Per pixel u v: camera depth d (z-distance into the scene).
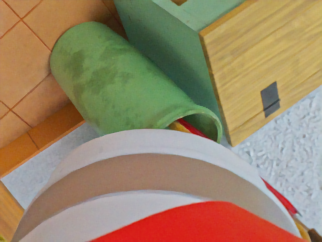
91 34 1.438
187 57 1.256
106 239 0.091
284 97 1.317
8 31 1.418
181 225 0.095
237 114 1.264
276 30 1.174
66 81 1.424
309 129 1.310
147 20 1.355
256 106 1.282
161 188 0.110
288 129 1.330
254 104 1.275
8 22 1.402
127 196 0.108
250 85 1.232
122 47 1.373
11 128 1.590
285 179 1.242
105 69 1.313
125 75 1.278
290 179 1.238
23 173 1.528
